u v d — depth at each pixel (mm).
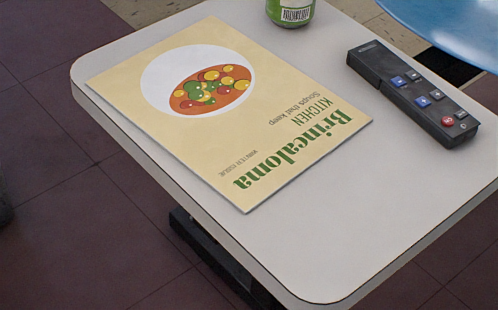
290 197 773
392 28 1761
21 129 1466
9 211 1280
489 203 1387
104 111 850
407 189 788
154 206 1345
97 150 1435
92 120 1492
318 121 848
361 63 903
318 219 754
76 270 1239
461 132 821
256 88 883
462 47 960
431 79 918
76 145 1442
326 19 995
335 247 730
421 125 850
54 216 1317
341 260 719
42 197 1346
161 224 1317
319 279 703
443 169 811
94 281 1226
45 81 1569
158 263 1258
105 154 1429
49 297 1199
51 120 1487
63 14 1740
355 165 809
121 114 847
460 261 1289
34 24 1708
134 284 1226
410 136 845
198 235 1251
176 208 1290
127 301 1203
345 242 735
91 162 1413
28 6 1758
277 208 761
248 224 745
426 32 981
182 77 890
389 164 812
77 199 1347
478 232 1337
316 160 806
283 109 859
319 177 794
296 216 755
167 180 794
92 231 1298
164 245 1285
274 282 707
